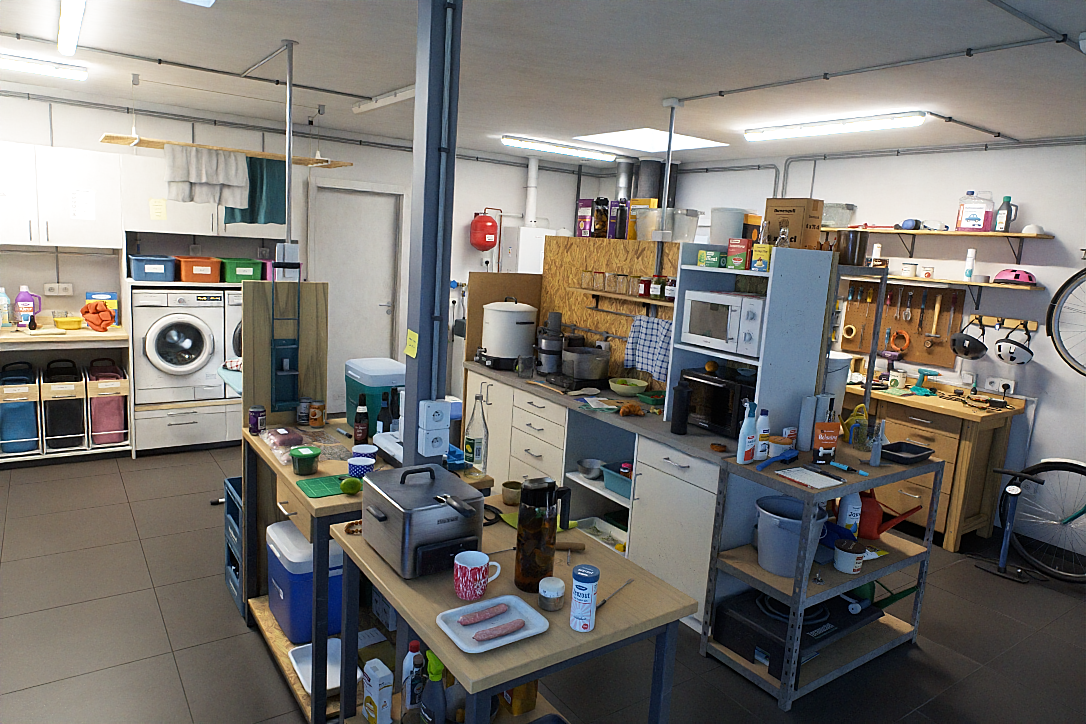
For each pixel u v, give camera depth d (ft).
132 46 11.772
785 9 7.926
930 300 16.387
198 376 17.361
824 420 10.451
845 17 8.057
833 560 10.042
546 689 9.192
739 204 20.864
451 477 6.427
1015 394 15.039
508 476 14.782
